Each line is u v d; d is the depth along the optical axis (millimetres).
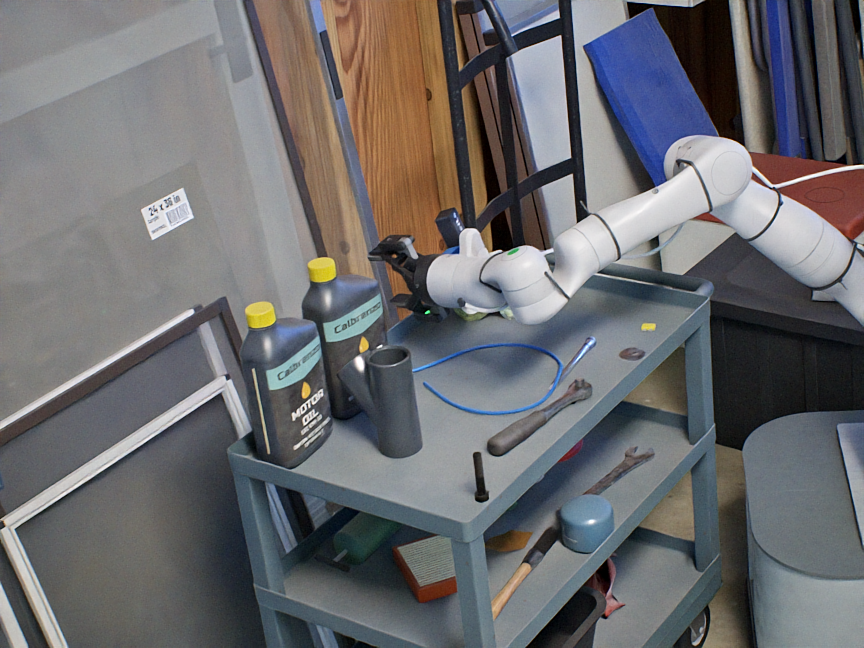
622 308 2459
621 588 2591
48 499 2258
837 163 3752
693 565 2624
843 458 2610
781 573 2411
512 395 2258
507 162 3010
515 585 2207
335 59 3037
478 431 2181
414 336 2455
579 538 2265
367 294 2211
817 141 3584
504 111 2962
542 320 2121
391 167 3381
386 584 2266
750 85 3659
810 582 2379
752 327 3042
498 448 2108
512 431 2128
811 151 3655
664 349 2294
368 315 2221
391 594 2244
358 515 2333
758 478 2596
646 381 3516
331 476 2122
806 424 2725
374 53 3265
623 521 2285
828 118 3553
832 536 2436
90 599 2338
